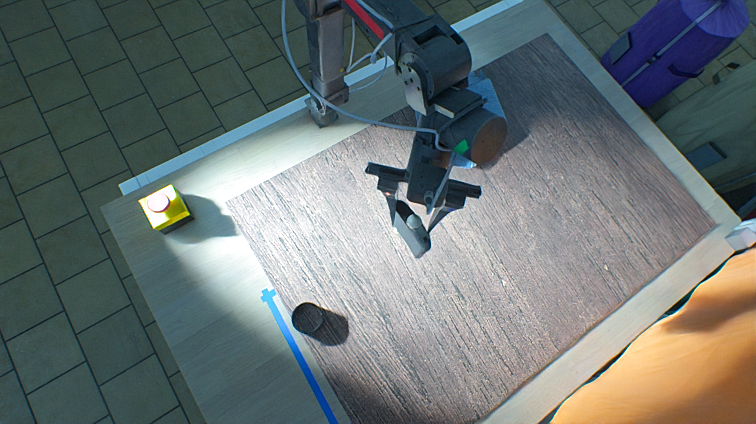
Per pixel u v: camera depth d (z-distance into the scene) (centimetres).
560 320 83.4
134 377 134.6
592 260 88.4
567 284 86.0
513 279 85.1
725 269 90.0
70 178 153.3
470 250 86.1
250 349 75.6
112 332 138.2
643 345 80.0
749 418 48.6
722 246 93.3
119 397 132.3
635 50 173.5
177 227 80.8
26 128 157.6
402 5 46.2
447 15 198.7
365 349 77.5
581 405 73.5
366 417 73.8
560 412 76.7
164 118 165.2
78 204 150.6
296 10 189.8
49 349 134.5
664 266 89.8
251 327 76.8
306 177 87.3
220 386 73.1
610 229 91.3
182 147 162.1
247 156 87.7
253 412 72.3
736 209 181.1
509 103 99.2
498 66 102.5
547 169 94.5
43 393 130.4
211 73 174.2
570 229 90.2
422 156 51.6
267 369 74.8
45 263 142.8
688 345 70.3
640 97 185.8
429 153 51.3
